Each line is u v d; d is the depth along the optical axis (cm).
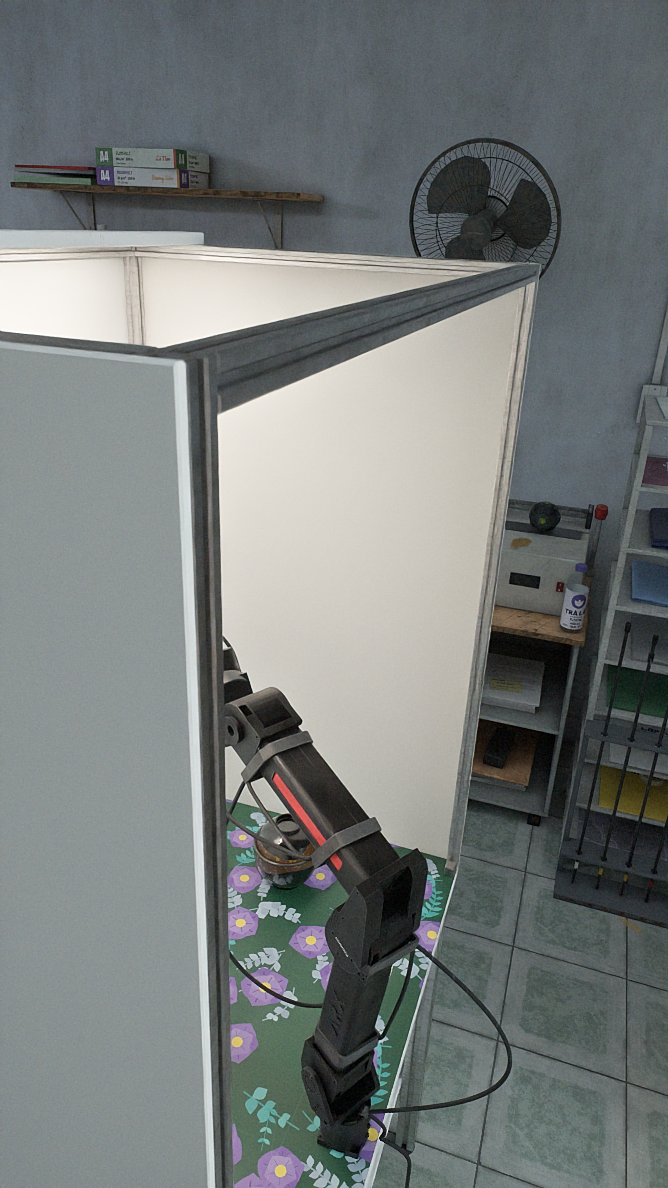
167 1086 36.8
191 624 26.5
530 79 233.7
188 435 24.2
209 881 31.9
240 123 263.6
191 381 23.7
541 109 235.6
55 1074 39.6
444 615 125.8
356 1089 98.5
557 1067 191.9
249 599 136.8
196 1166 38.5
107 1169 41.4
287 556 131.1
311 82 252.2
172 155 251.4
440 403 113.2
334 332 34.6
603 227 242.1
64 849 32.7
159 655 27.1
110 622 27.2
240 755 90.7
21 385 24.7
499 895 240.3
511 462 111.2
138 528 25.3
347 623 132.2
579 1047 196.9
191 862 30.5
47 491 26.0
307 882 137.8
